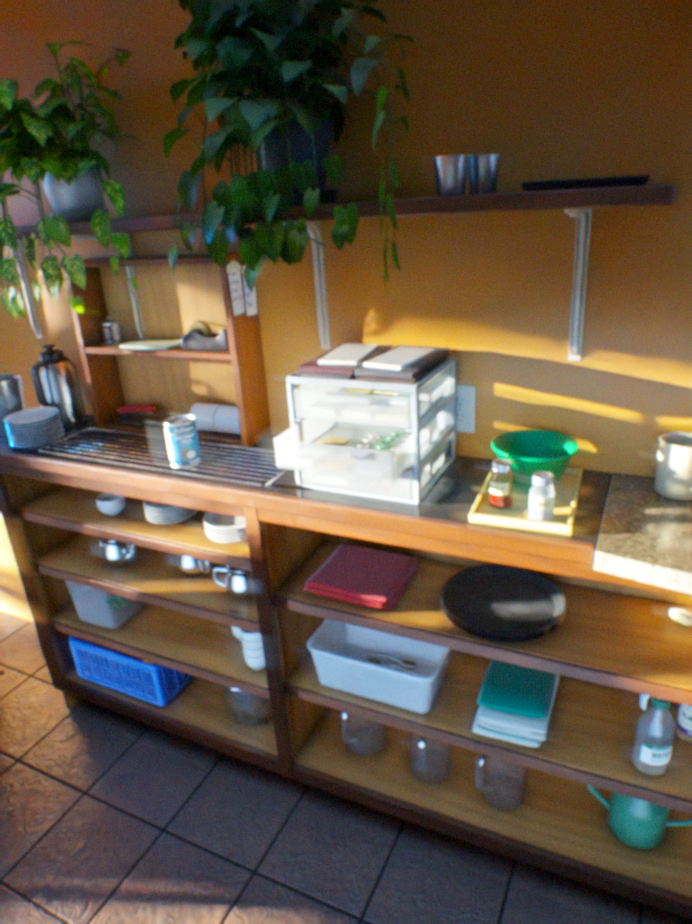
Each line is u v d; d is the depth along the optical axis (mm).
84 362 1821
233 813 1787
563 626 1384
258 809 1795
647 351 1280
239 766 1941
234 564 1577
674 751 1387
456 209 1100
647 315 1256
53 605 2095
